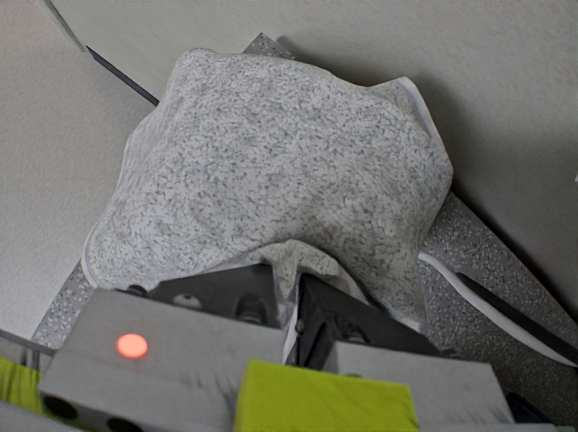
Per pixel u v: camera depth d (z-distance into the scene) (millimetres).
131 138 273
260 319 97
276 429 54
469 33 192
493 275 345
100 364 66
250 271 137
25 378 66
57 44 1095
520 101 209
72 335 70
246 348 81
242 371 75
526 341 177
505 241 390
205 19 398
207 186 161
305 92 169
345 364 84
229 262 156
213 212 161
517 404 289
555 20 143
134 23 562
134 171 219
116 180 1145
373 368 85
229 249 165
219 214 161
